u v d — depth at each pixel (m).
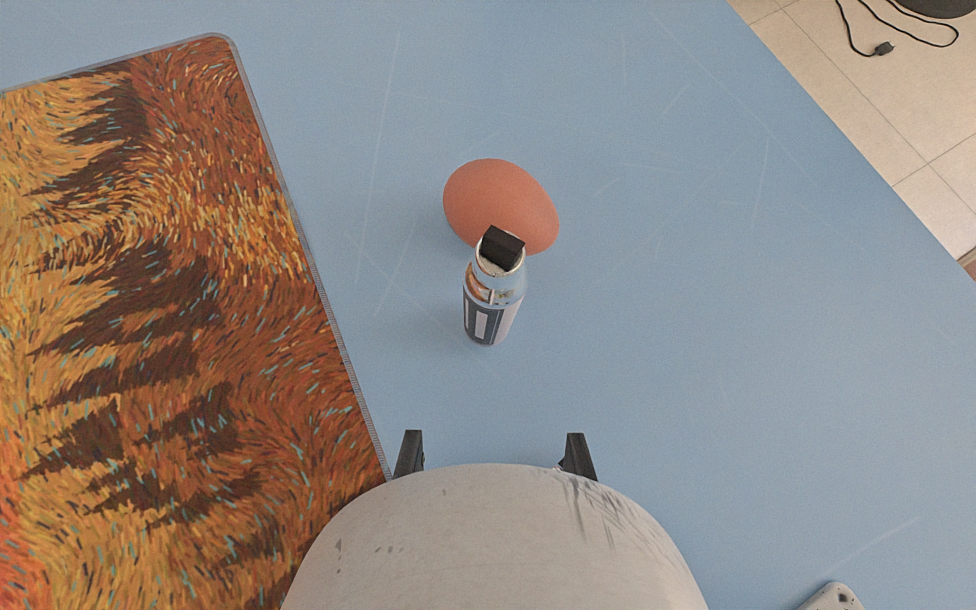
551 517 0.070
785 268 0.319
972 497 0.282
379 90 0.341
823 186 0.339
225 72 0.335
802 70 1.269
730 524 0.269
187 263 0.293
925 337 0.310
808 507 0.275
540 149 0.334
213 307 0.286
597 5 0.376
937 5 1.336
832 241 0.327
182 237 0.298
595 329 0.298
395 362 0.285
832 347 0.304
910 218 0.336
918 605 0.263
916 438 0.290
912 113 1.248
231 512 0.254
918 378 0.302
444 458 0.271
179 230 0.299
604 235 0.318
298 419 0.270
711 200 0.330
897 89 1.269
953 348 0.309
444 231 0.312
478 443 0.274
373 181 0.319
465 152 0.330
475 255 0.171
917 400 0.297
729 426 0.286
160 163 0.312
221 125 0.323
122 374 0.272
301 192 0.314
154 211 0.302
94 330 0.278
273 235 0.302
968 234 1.150
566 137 0.338
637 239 0.318
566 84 0.352
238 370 0.276
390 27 0.358
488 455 0.272
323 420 0.271
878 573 0.267
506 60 0.355
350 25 0.356
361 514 0.076
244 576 0.246
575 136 0.339
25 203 0.298
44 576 0.241
